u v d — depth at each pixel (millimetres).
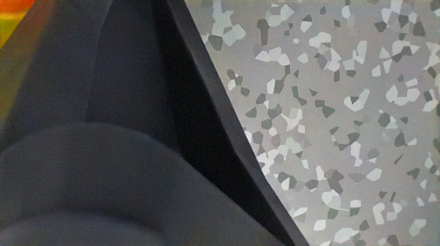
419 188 222
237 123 115
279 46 206
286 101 212
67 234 51
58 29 85
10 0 126
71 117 70
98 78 107
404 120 214
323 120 214
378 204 224
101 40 112
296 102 212
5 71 81
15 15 128
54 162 52
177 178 53
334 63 208
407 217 226
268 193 105
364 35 205
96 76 107
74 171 51
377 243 228
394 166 219
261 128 214
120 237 51
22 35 93
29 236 51
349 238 228
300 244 99
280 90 210
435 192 223
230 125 112
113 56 112
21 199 51
